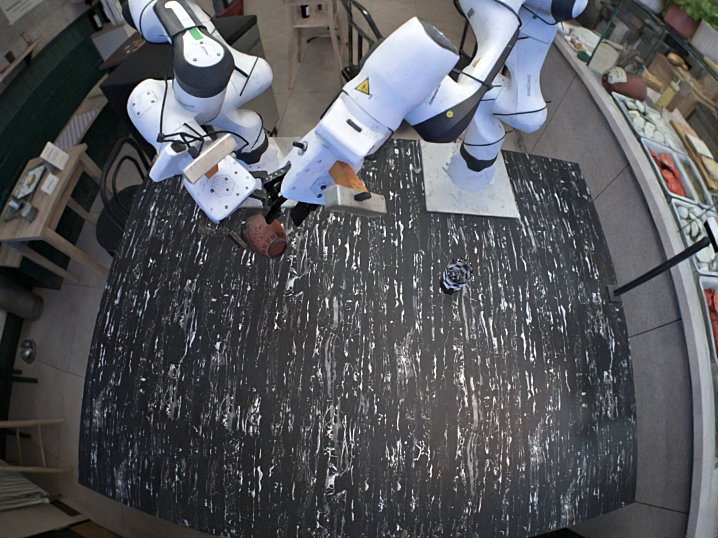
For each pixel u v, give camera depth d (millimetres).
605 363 754
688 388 635
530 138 1867
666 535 498
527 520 596
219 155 400
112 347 764
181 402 716
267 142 877
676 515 499
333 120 314
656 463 684
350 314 818
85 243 1746
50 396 1321
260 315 814
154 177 405
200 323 802
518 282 854
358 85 322
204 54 356
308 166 383
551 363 761
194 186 451
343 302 830
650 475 691
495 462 666
